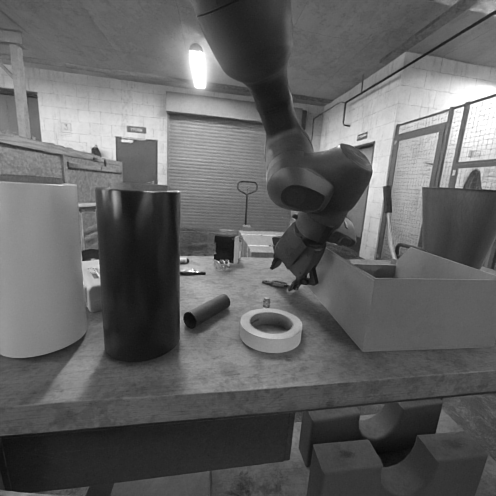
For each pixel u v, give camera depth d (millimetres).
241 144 6501
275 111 461
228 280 739
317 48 3927
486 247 864
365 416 1160
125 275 341
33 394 312
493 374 420
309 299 649
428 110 4102
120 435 415
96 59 4836
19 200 321
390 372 397
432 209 920
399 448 1000
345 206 476
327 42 3748
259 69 326
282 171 434
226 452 458
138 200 325
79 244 400
